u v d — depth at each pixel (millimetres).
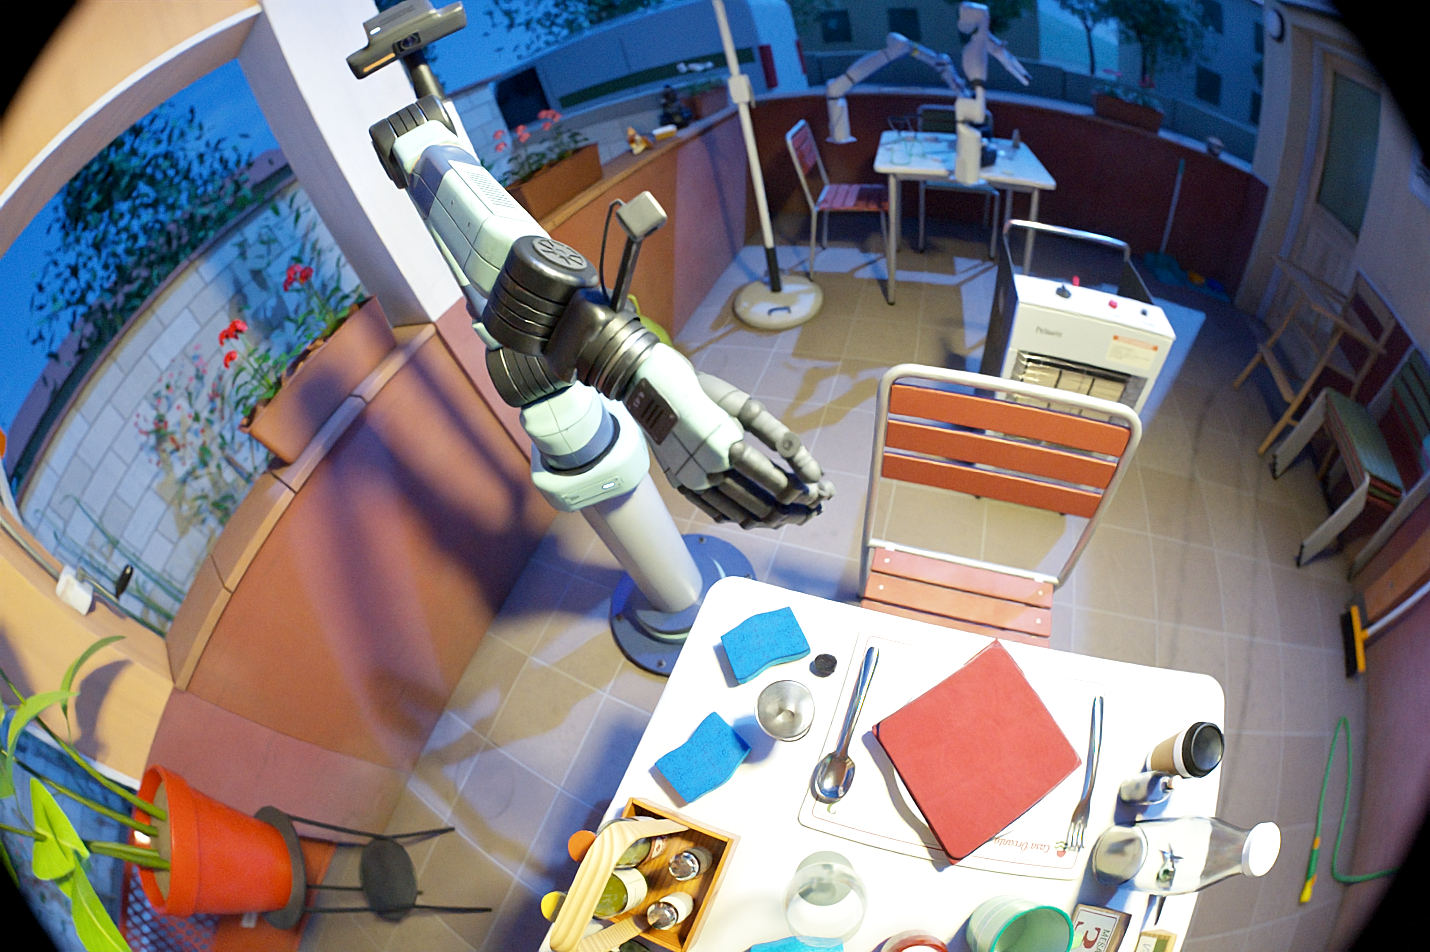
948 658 509
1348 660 471
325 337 1010
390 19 327
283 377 921
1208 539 1046
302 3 402
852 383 1894
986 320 1966
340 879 1000
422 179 353
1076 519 1277
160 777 362
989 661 468
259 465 2345
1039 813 362
